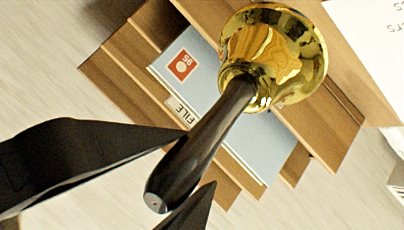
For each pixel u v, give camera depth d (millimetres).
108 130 134
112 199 415
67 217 391
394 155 628
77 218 395
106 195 413
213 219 463
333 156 356
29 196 105
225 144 341
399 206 611
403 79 301
